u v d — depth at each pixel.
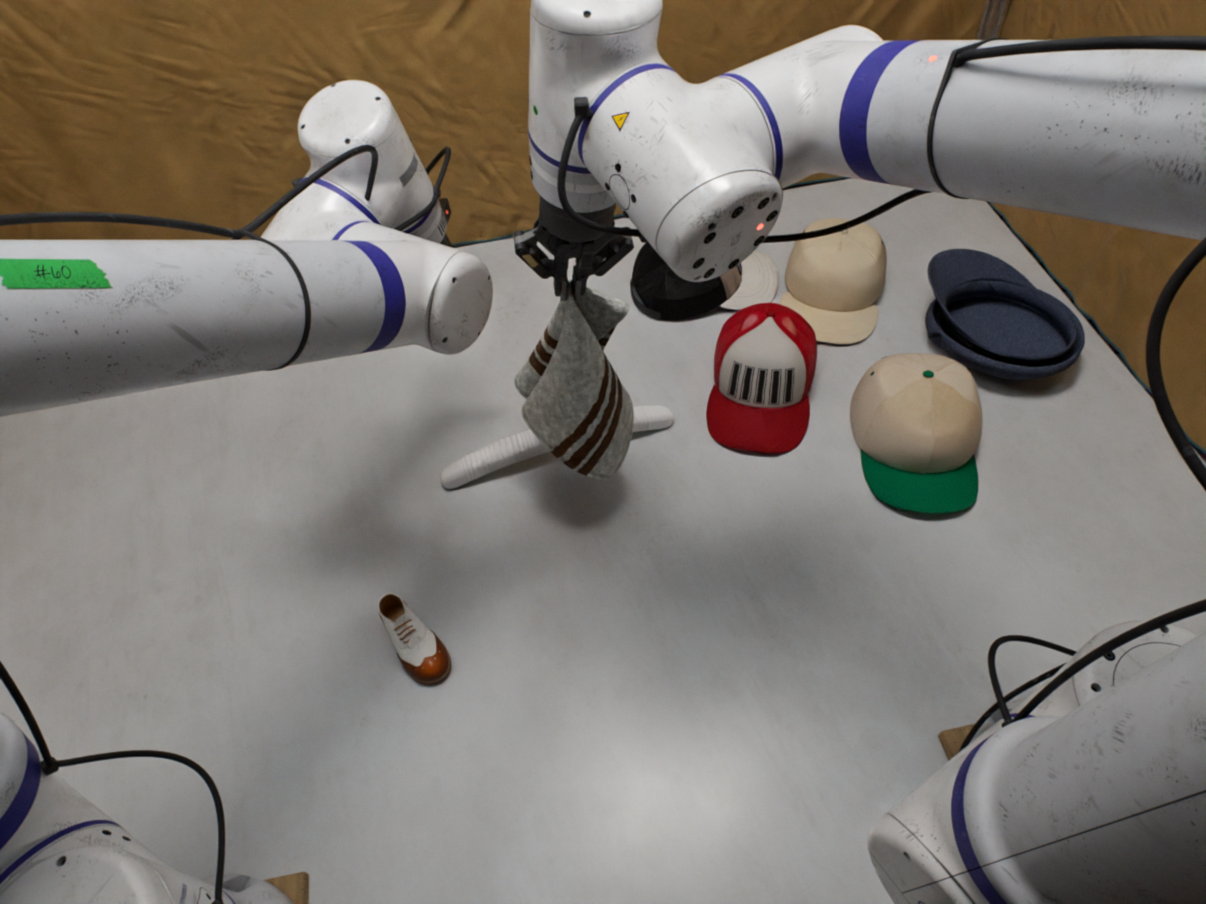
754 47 1.392
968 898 0.591
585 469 1.052
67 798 0.733
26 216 0.464
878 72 0.543
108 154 1.325
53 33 1.171
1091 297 1.328
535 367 1.007
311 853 0.914
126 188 1.376
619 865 0.884
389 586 1.125
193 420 1.353
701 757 0.950
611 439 1.038
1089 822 0.449
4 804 0.640
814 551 1.110
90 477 1.291
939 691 0.977
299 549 1.175
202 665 1.071
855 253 1.331
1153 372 0.396
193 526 1.215
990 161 0.480
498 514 1.188
